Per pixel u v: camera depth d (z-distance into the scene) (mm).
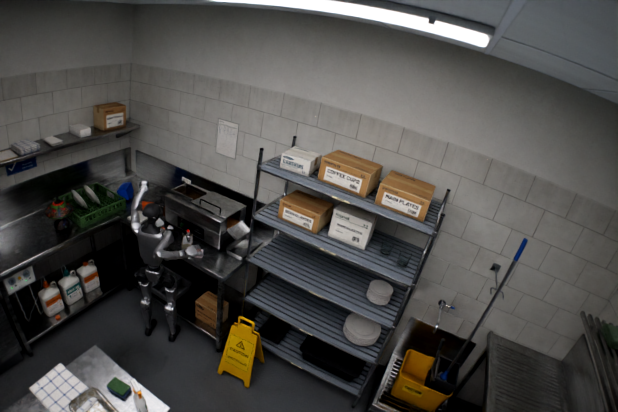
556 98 1607
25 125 2327
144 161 3432
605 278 1756
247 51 2454
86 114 2853
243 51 2470
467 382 2550
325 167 2054
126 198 3061
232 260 2612
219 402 2439
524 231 1964
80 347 2546
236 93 2635
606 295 1779
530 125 1740
